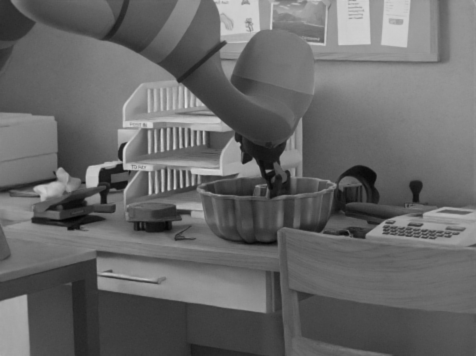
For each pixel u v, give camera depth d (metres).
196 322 2.969
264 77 1.867
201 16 1.822
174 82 2.768
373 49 2.677
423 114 2.644
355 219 2.509
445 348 2.621
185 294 2.268
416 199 2.601
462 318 2.592
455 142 2.612
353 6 2.690
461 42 2.577
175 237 2.289
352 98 2.732
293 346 2.067
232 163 2.532
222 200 2.219
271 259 2.123
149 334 2.860
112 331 2.738
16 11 1.882
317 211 2.237
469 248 1.835
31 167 3.042
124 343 2.779
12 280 2.042
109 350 2.732
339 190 2.574
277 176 2.066
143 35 1.810
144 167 2.605
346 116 2.746
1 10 1.872
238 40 2.859
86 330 2.211
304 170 2.820
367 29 2.678
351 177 2.757
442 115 2.621
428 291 1.873
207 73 1.838
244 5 2.839
